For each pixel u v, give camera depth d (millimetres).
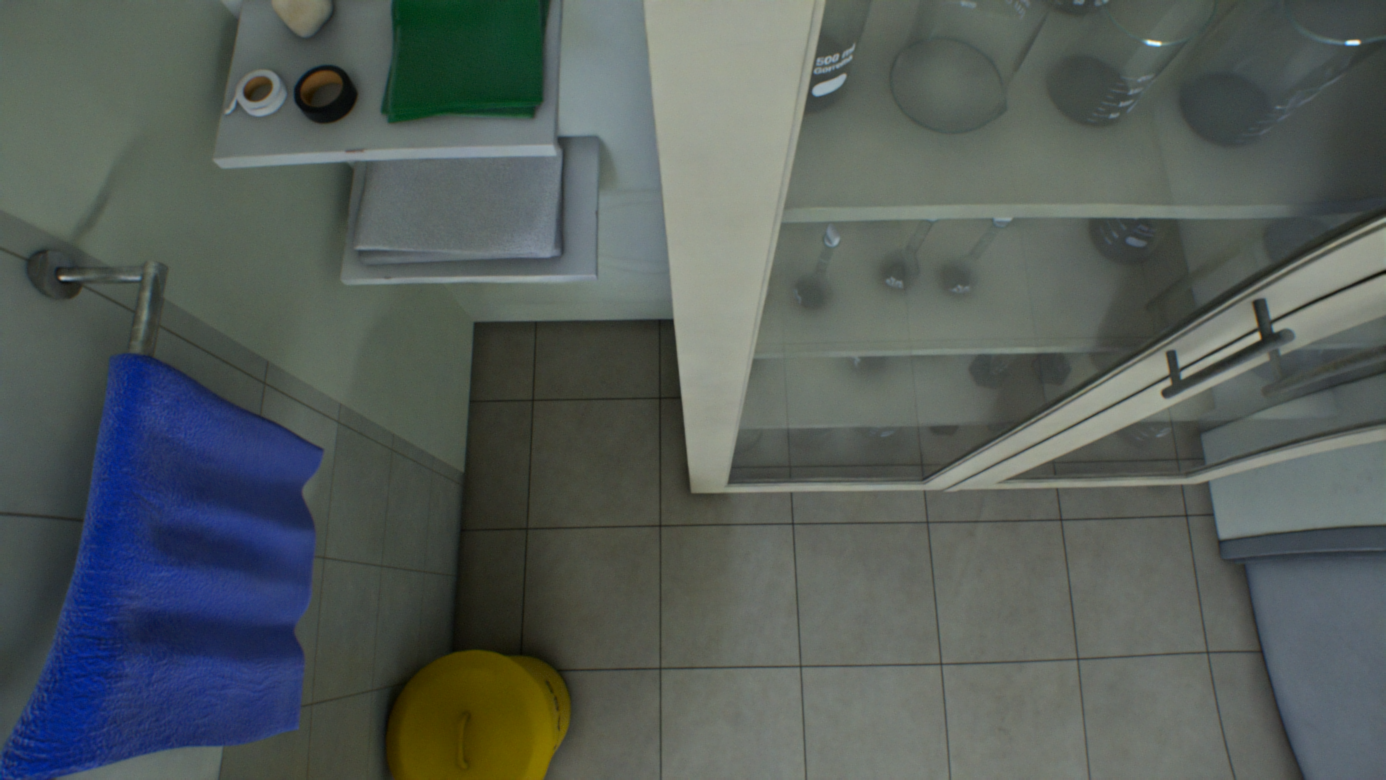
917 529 1655
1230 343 700
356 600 1160
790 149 402
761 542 1652
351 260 1051
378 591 1241
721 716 1561
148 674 566
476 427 1729
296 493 837
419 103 752
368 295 1226
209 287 812
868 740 1545
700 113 366
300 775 969
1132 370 781
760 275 543
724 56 328
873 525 1659
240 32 795
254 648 710
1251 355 603
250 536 720
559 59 790
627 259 1487
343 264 1049
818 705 1564
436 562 1516
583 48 929
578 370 1762
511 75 758
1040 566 1631
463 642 1606
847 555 1643
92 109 658
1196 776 1514
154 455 589
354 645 1148
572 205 1069
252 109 757
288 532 777
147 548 570
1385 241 507
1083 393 876
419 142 753
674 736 1552
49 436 603
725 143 389
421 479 1442
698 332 653
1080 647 1585
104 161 665
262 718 715
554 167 1038
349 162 1153
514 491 1689
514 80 756
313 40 790
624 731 1556
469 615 1620
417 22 775
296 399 997
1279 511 1459
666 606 1619
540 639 1605
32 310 594
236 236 863
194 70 785
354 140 755
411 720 1225
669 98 355
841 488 1543
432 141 753
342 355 1132
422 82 757
